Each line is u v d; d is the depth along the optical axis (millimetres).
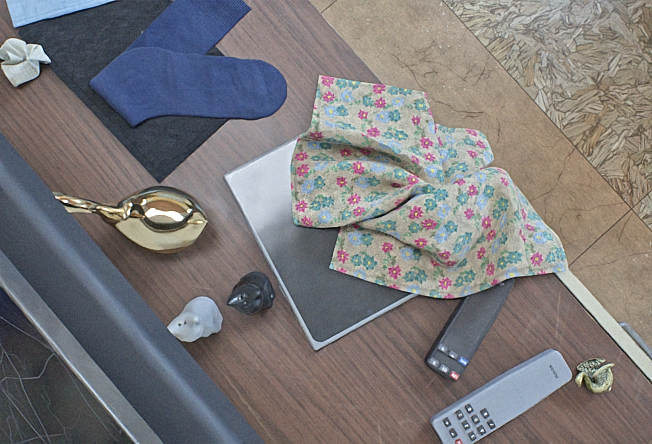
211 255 717
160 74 723
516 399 691
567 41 1322
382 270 704
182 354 411
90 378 270
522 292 720
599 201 1297
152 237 659
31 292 284
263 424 703
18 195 384
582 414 711
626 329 814
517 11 1325
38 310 276
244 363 708
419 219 666
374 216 676
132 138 721
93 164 722
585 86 1315
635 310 1281
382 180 687
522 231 727
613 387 714
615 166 1304
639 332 1278
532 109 1310
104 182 721
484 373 712
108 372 375
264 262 717
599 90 1315
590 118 1310
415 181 685
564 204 1295
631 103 1314
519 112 1309
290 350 710
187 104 723
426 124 716
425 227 669
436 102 1307
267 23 739
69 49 728
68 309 377
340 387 708
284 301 714
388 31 1317
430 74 1311
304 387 707
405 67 1311
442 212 660
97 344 376
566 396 712
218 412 385
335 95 729
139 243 666
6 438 191
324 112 720
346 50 738
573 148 1305
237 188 714
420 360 712
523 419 709
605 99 1314
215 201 721
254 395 706
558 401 711
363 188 695
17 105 726
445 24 1320
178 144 722
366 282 709
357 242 708
